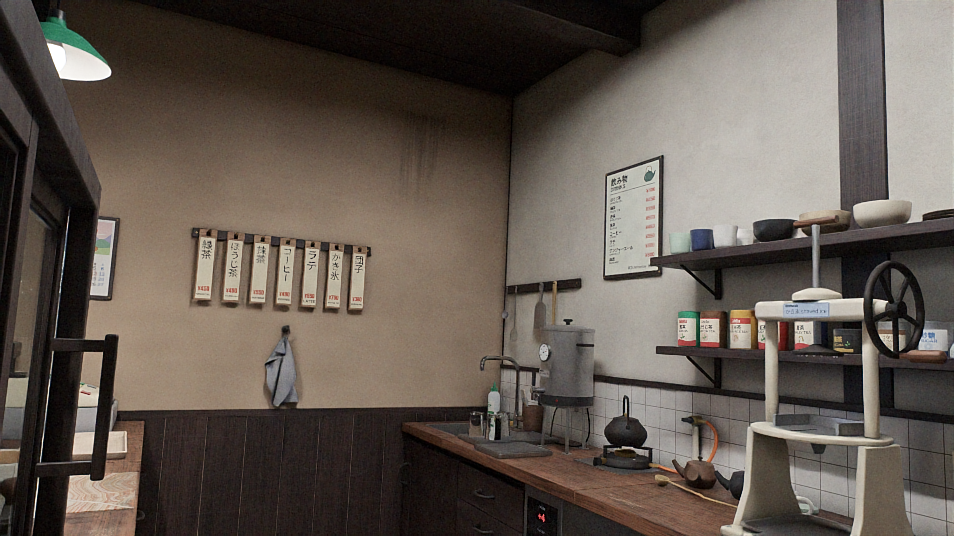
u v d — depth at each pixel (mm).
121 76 2533
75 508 1269
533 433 2674
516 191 3285
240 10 2605
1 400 322
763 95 1957
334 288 2833
